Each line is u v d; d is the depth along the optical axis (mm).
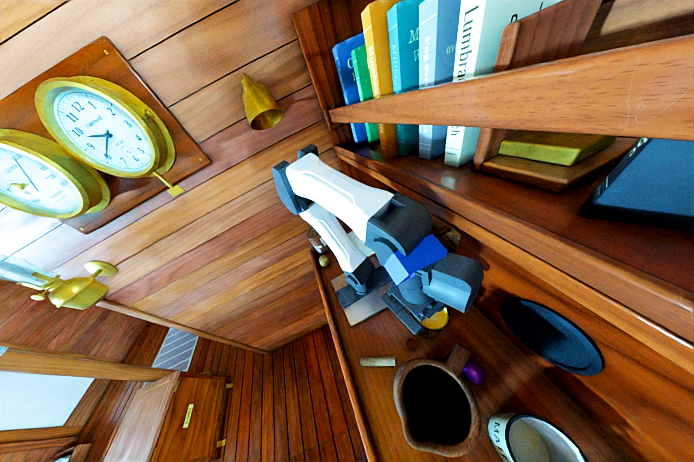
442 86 145
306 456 918
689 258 95
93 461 1291
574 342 218
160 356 1870
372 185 690
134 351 2110
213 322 952
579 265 105
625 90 67
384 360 388
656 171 97
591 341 197
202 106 400
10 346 1391
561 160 161
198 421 1044
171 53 333
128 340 2192
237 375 1400
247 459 993
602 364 195
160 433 859
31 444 1275
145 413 945
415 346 400
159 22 304
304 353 1339
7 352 686
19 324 1486
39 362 750
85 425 1570
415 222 187
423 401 322
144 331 2339
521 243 135
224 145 466
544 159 173
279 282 913
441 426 281
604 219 128
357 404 342
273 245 745
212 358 1607
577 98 80
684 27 125
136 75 326
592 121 79
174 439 897
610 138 150
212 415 1136
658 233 109
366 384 383
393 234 179
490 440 266
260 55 377
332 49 374
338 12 360
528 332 286
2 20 247
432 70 214
